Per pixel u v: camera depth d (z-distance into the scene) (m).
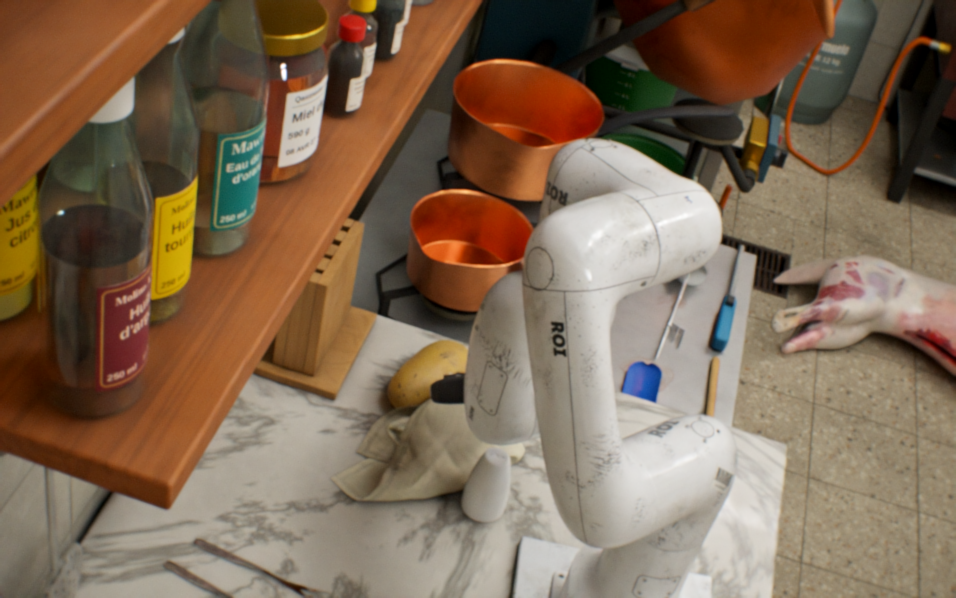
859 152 3.743
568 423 0.996
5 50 0.423
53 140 0.413
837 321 3.101
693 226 1.021
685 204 1.024
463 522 1.344
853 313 3.083
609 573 1.165
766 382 3.026
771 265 3.406
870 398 3.054
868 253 3.544
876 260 3.220
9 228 0.710
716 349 1.906
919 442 2.963
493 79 1.973
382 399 1.462
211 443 1.360
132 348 0.689
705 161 2.814
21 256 0.730
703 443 1.067
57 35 0.437
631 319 1.925
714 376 1.841
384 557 1.288
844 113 4.166
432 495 1.355
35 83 0.411
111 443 0.698
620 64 3.377
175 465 0.695
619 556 1.146
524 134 2.019
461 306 1.654
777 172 3.785
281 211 0.888
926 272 3.530
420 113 2.439
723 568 1.361
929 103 3.590
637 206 1.003
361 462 1.380
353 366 1.494
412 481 1.350
